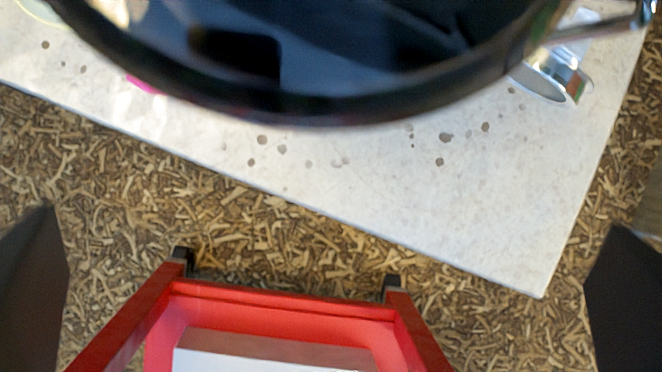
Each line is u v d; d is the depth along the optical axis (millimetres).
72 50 305
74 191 1155
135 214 1166
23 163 1143
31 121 1137
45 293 58
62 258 64
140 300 848
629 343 62
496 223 326
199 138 313
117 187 1160
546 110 323
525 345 1238
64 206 1156
